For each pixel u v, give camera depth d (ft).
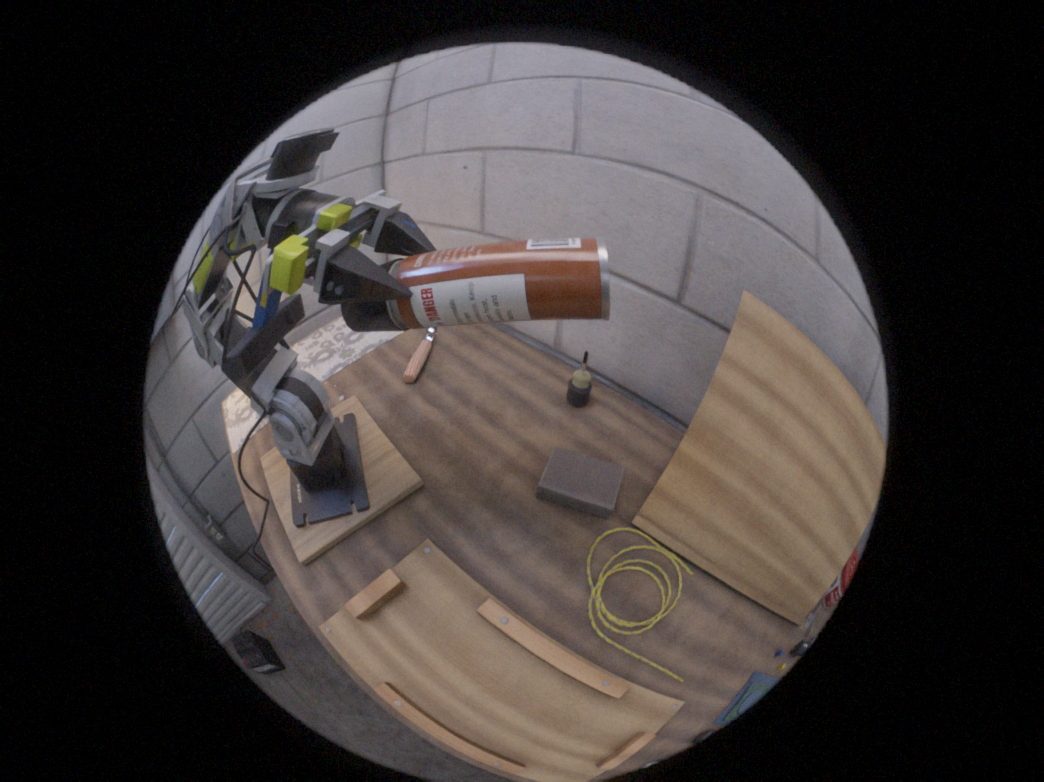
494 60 0.839
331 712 1.924
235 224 0.485
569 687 0.867
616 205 1.362
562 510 1.455
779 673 0.550
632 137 1.009
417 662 0.916
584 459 1.528
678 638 0.999
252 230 0.499
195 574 1.580
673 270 1.384
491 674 0.911
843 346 0.778
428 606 1.093
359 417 1.711
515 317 0.713
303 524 1.231
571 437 1.737
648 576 1.227
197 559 1.690
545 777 0.449
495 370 2.070
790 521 0.958
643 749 0.533
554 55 0.654
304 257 0.468
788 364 0.941
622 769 0.425
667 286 1.460
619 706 0.771
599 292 0.625
